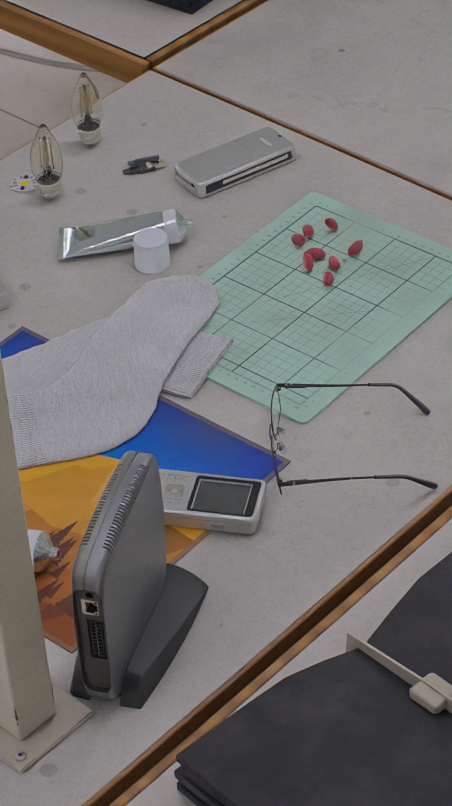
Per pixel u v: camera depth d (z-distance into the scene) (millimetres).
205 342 1889
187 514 1698
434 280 1957
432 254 1990
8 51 2744
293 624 1622
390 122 2185
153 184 2114
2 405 1344
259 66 2290
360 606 1632
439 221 2038
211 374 1864
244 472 1760
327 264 1986
